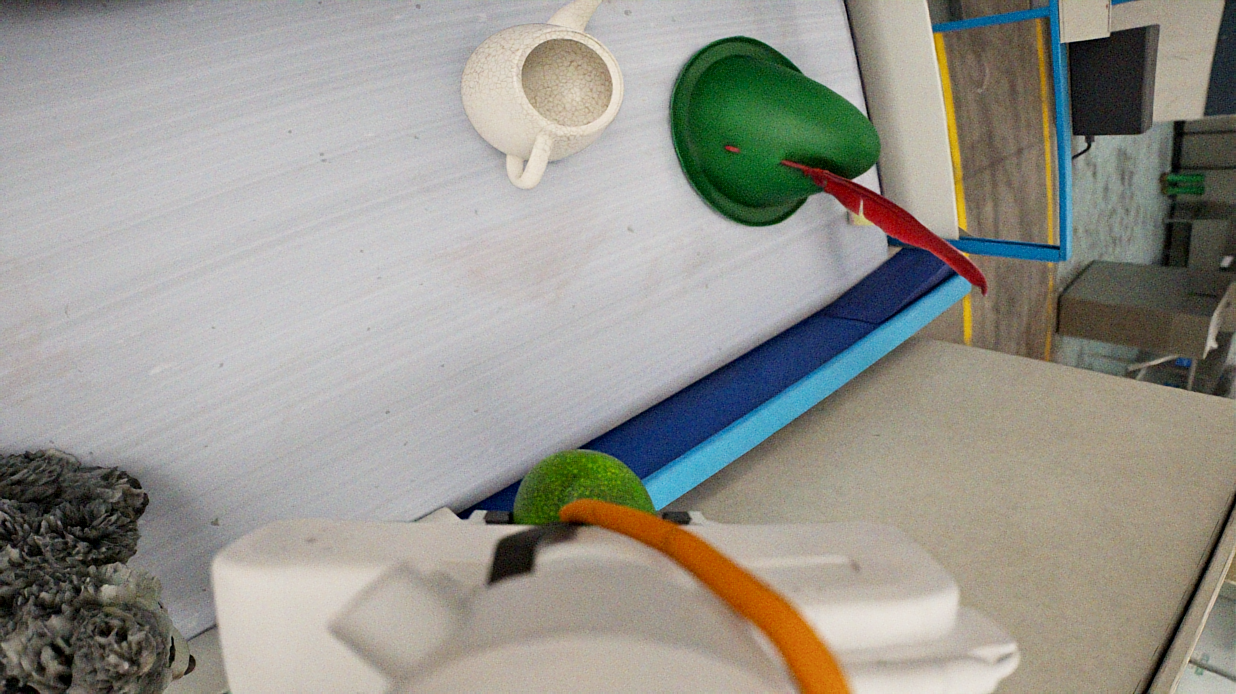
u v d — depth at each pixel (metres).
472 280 0.542
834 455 0.684
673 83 0.608
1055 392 0.674
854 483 0.631
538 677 0.075
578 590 0.104
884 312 0.770
